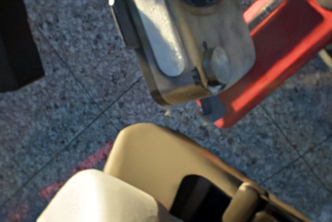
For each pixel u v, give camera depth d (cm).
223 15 19.1
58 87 151.9
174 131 22.4
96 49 143.6
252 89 39.8
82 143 154.0
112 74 143.8
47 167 161.8
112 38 140.8
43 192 165.2
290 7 37.0
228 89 40.5
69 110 152.6
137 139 21.4
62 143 156.9
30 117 159.0
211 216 21.6
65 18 144.8
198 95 18.1
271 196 21.6
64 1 143.4
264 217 19.2
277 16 37.6
